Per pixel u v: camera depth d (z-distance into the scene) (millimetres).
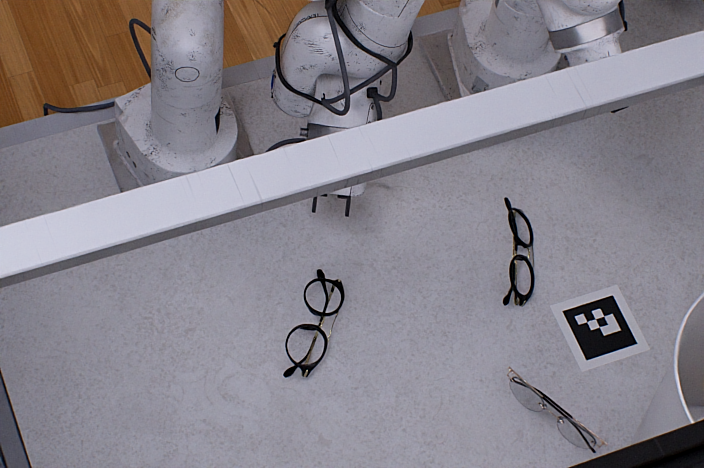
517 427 1860
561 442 1856
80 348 1857
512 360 1903
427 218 1989
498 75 2001
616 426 1873
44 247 1028
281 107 1839
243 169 1072
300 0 3172
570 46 1684
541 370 1900
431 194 2007
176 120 1832
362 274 1941
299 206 1980
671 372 1636
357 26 1710
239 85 2061
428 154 1093
